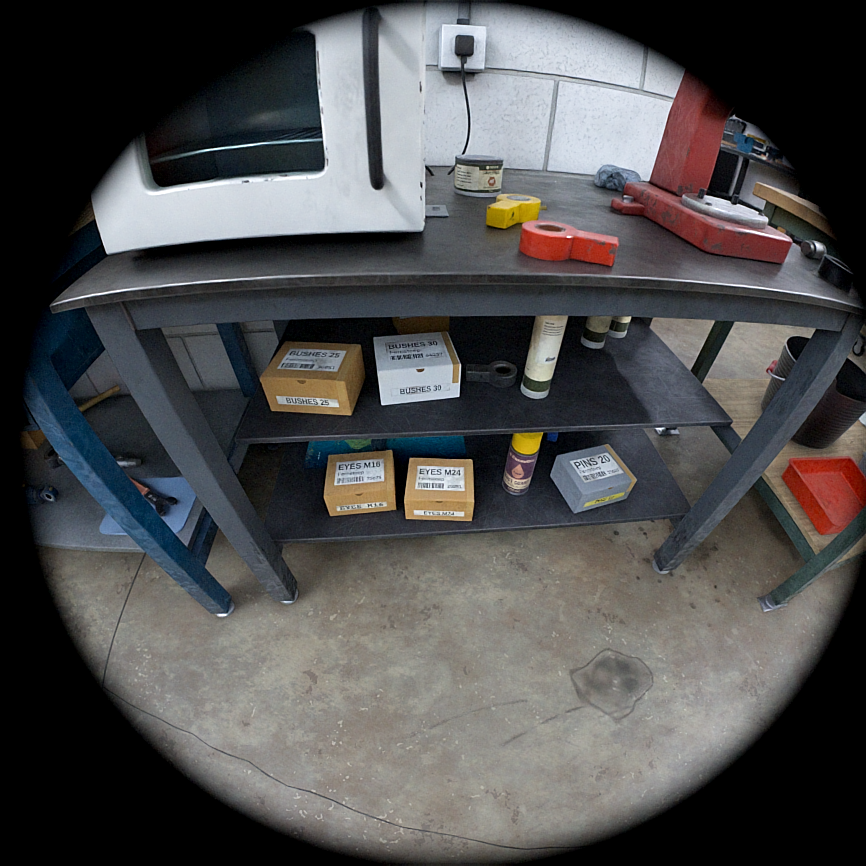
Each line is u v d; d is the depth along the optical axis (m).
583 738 0.703
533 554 1.013
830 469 0.924
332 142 0.315
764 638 0.837
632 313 0.425
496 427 0.662
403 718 0.727
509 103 0.726
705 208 0.449
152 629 0.810
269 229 0.362
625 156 0.810
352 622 0.867
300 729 0.698
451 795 0.629
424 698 0.757
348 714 0.726
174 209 0.333
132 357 0.396
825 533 0.776
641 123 0.758
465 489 0.812
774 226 0.846
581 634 0.862
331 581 0.937
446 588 0.937
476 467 0.958
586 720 0.728
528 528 0.842
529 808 0.612
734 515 1.116
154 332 0.412
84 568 0.896
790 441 1.028
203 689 0.731
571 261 0.379
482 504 0.876
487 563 0.990
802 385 0.544
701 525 0.801
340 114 0.300
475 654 0.826
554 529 1.071
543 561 0.998
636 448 1.027
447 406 0.699
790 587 0.832
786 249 0.435
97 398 1.048
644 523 1.092
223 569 0.941
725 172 5.292
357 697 0.751
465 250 0.389
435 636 0.852
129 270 0.352
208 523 0.803
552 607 0.909
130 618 0.821
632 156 0.810
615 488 0.843
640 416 0.698
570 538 1.051
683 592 0.936
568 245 0.370
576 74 0.688
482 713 0.739
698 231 0.446
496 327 0.925
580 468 0.867
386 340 0.718
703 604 0.911
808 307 0.431
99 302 0.318
